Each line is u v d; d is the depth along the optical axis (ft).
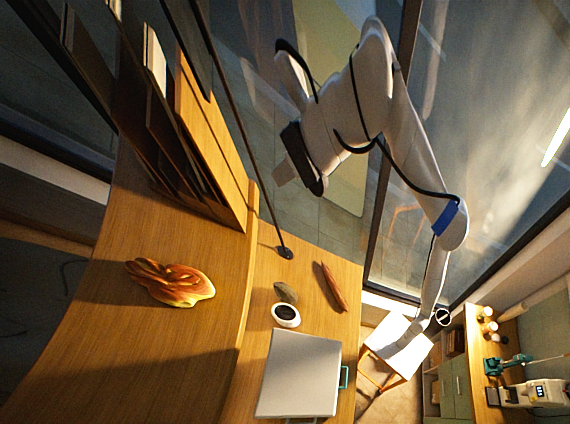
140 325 2.090
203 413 2.069
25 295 3.959
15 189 4.060
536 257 4.278
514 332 5.414
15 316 3.877
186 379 2.089
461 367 4.845
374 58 1.282
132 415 1.938
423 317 3.127
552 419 4.562
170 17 1.604
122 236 2.227
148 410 1.969
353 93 1.366
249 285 2.533
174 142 2.208
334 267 3.590
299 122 1.525
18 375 3.564
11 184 4.000
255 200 2.810
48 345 1.916
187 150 2.105
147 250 2.258
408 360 4.078
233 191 2.456
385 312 5.954
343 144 1.492
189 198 2.399
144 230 2.295
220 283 2.397
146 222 2.319
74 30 1.877
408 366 4.040
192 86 2.067
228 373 2.208
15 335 3.826
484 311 4.703
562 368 4.494
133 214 2.302
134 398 1.963
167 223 2.377
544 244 4.104
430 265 2.371
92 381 1.925
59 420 1.841
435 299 2.662
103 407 1.907
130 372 1.994
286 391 2.075
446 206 1.755
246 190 2.745
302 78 1.493
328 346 2.373
